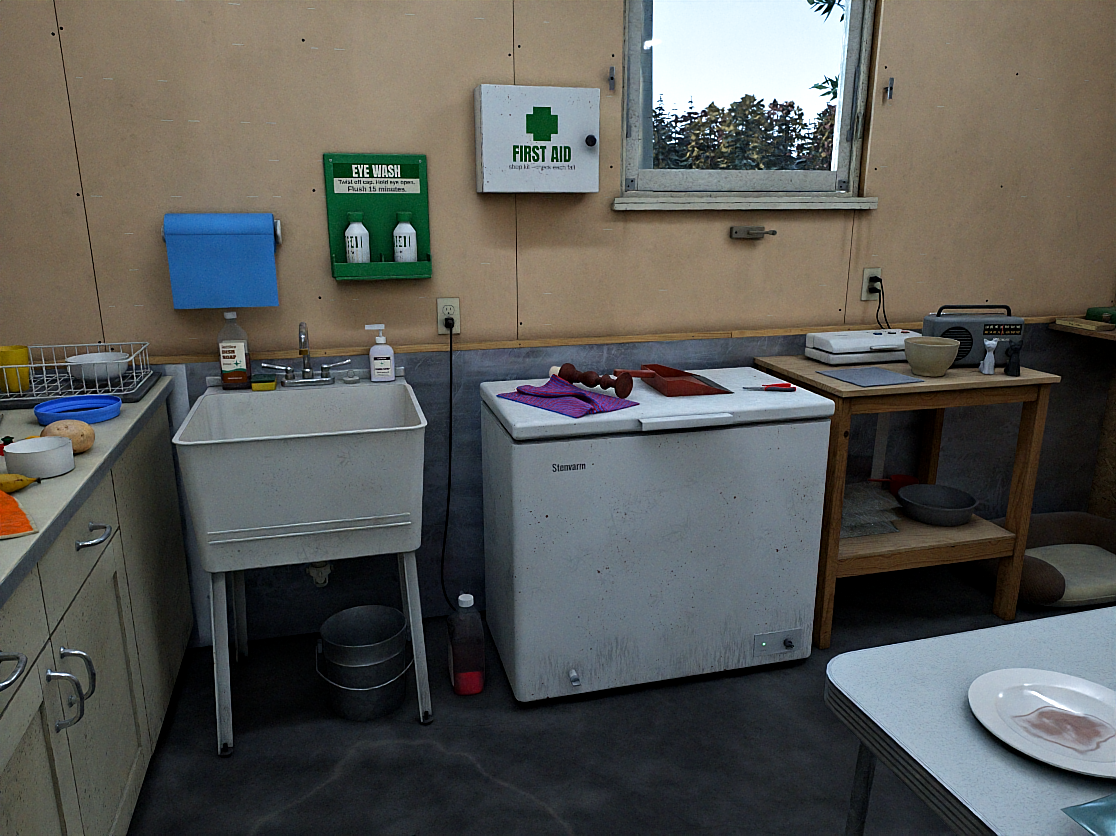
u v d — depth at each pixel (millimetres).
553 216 2681
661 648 2437
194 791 2059
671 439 2274
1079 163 3156
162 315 2451
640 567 2350
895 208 2999
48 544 1346
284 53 2363
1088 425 3454
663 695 2450
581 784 2081
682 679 2531
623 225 2749
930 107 2935
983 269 3163
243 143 2393
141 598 2025
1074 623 1365
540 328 2763
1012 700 1147
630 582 2353
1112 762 1010
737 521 2396
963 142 3004
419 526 2171
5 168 2258
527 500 2206
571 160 2527
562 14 2534
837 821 1962
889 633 2799
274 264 2372
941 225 3067
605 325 2820
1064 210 3192
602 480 2250
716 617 2461
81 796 1506
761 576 2467
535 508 2218
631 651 2412
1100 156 3173
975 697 1132
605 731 2286
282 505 2040
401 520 2135
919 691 1177
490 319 2711
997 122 3020
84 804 1519
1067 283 3282
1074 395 3394
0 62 2197
